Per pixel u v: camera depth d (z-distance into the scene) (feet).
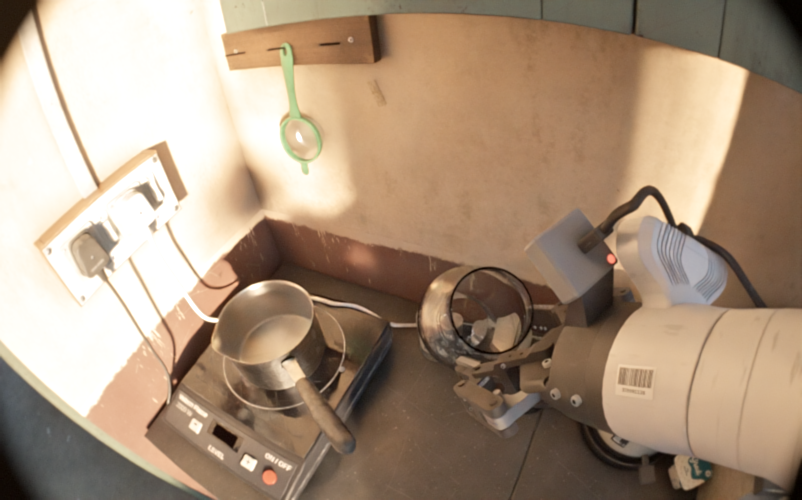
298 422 1.789
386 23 1.428
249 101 2.030
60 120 1.154
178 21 1.576
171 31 1.565
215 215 2.285
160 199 1.687
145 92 1.573
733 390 0.326
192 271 2.205
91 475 3.824
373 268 2.566
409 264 2.387
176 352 2.179
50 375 1.326
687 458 1.411
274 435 1.737
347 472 1.781
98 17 1.146
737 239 1.314
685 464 1.393
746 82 0.918
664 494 1.437
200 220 2.180
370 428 1.963
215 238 2.330
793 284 1.246
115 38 1.285
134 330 1.851
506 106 1.480
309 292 2.726
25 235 1.143
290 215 2.574
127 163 1.583
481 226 1.957
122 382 1.791
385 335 2.178
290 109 1.808
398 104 1.685
